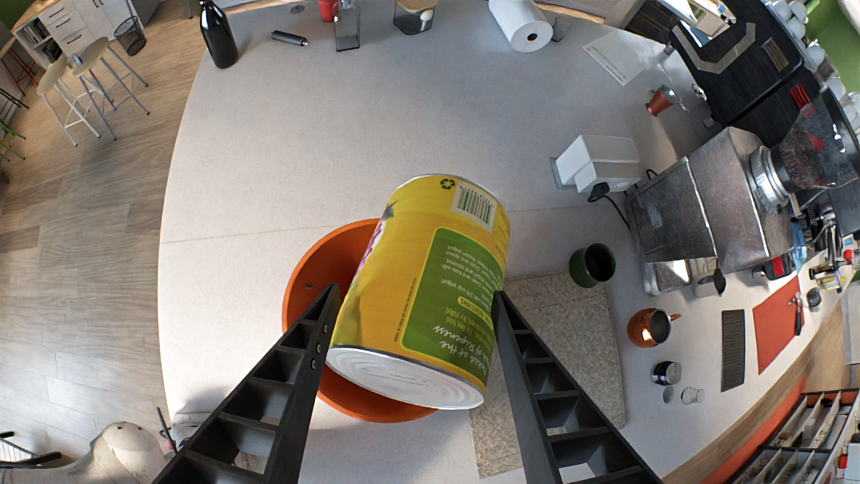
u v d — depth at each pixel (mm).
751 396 784
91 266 1199
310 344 98
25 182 1099
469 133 840
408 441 600
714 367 785
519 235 782
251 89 767
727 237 527
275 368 93
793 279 1019
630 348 750
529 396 87
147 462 211
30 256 1010
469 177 802
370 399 437
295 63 816
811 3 2016
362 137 782
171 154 1525
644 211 788
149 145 1504
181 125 696
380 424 601
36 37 926
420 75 872
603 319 755
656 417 704
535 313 728
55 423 760
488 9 1034
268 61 804
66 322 1032
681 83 1181
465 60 922
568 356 712
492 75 922
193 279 603
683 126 1071
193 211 645
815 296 961
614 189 803
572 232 813
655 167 953
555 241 795
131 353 1153
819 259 1177
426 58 897
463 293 142
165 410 1120
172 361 534
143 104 1564
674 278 804
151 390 1129
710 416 732
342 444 571
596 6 2550
